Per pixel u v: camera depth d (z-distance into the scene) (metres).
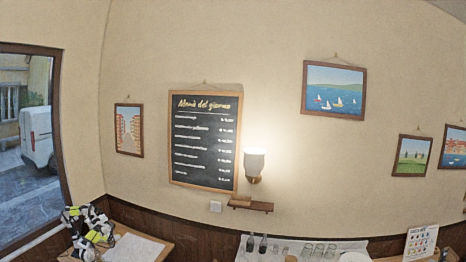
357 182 1.105
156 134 1.337
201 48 1.186
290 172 1.187
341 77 1.033
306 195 1.186
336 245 1.164
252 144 1.209
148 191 1.432
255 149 1.146
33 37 0.667
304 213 1.205
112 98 1.386
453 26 0.726
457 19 0.690
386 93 0.991
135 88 1.326
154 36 1.239
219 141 1.236
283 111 1.145
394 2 0.861
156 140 1.344
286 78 1.113
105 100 1.407
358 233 1.144
